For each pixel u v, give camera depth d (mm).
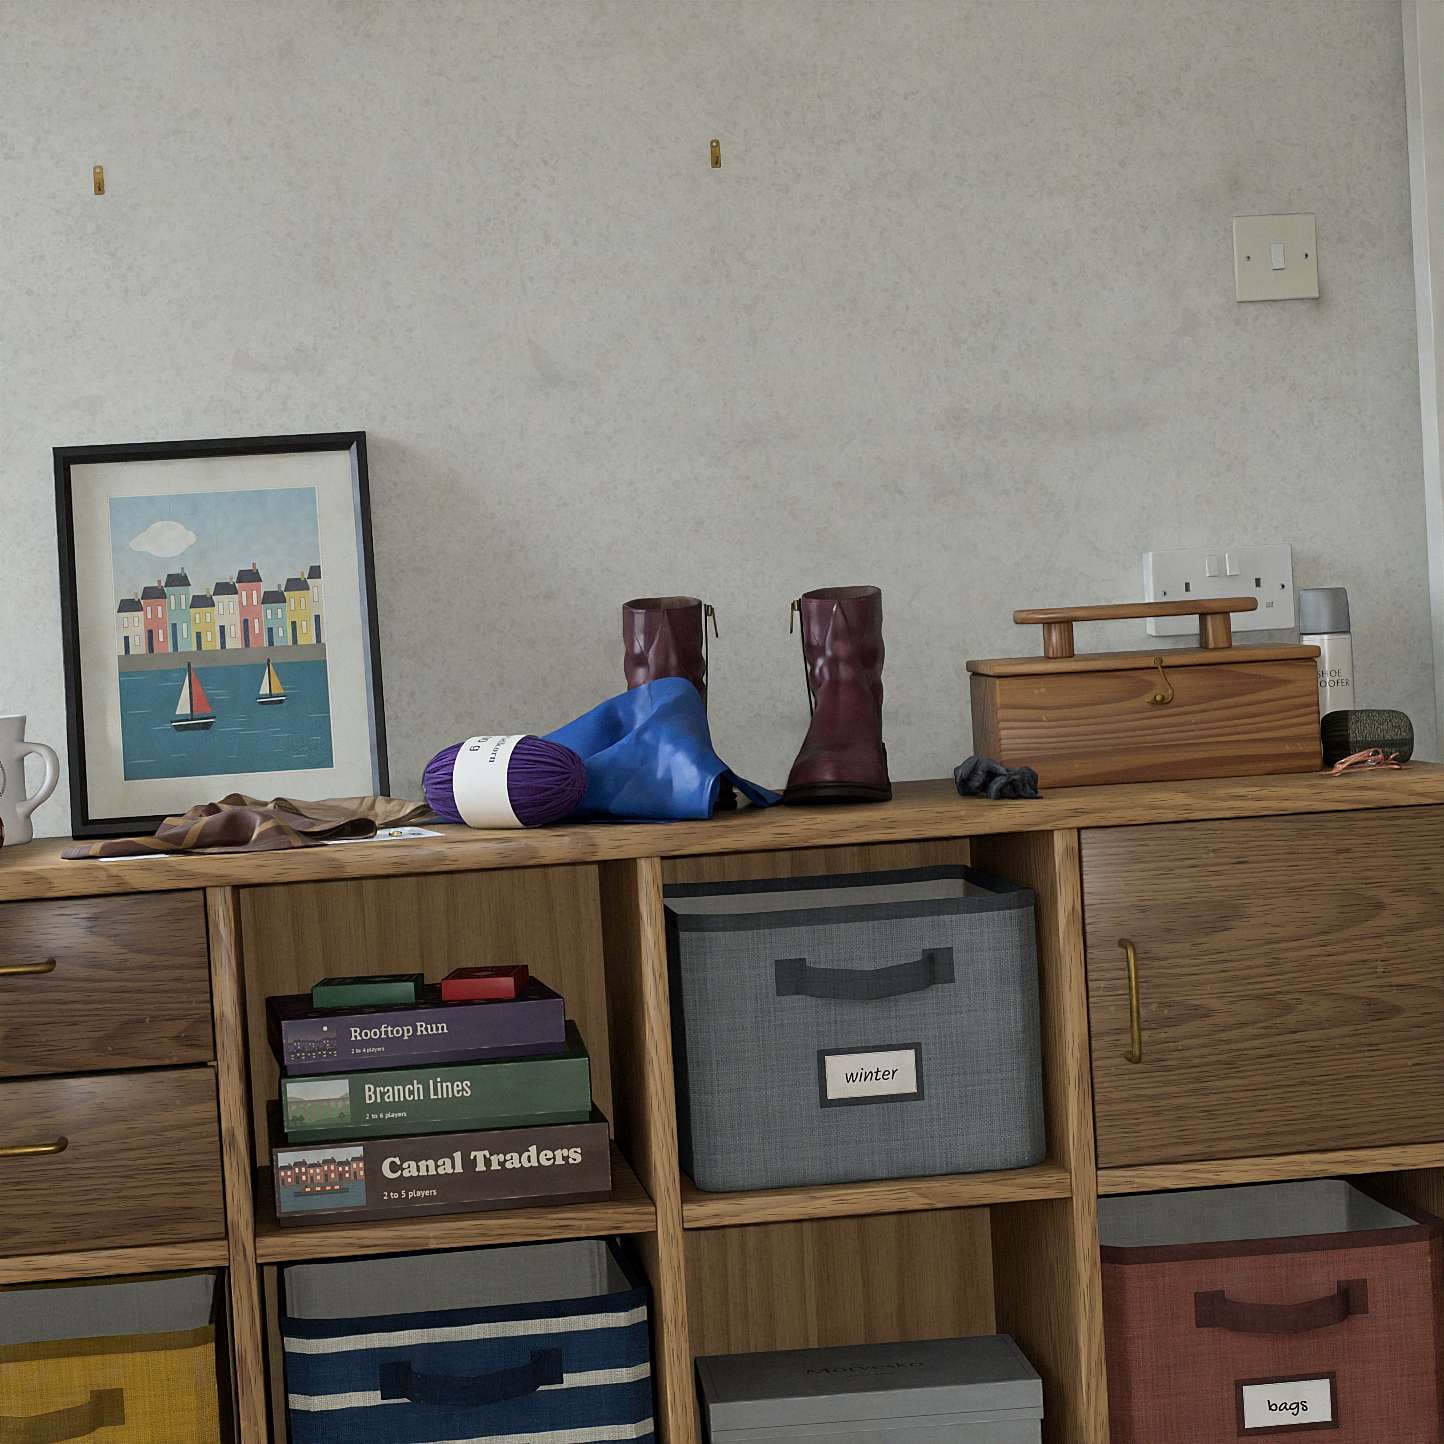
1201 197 3476
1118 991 3060
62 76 3332
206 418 3360
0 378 3334
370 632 3326
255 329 3363
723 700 3433
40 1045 2944
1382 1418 3140
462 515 3395
